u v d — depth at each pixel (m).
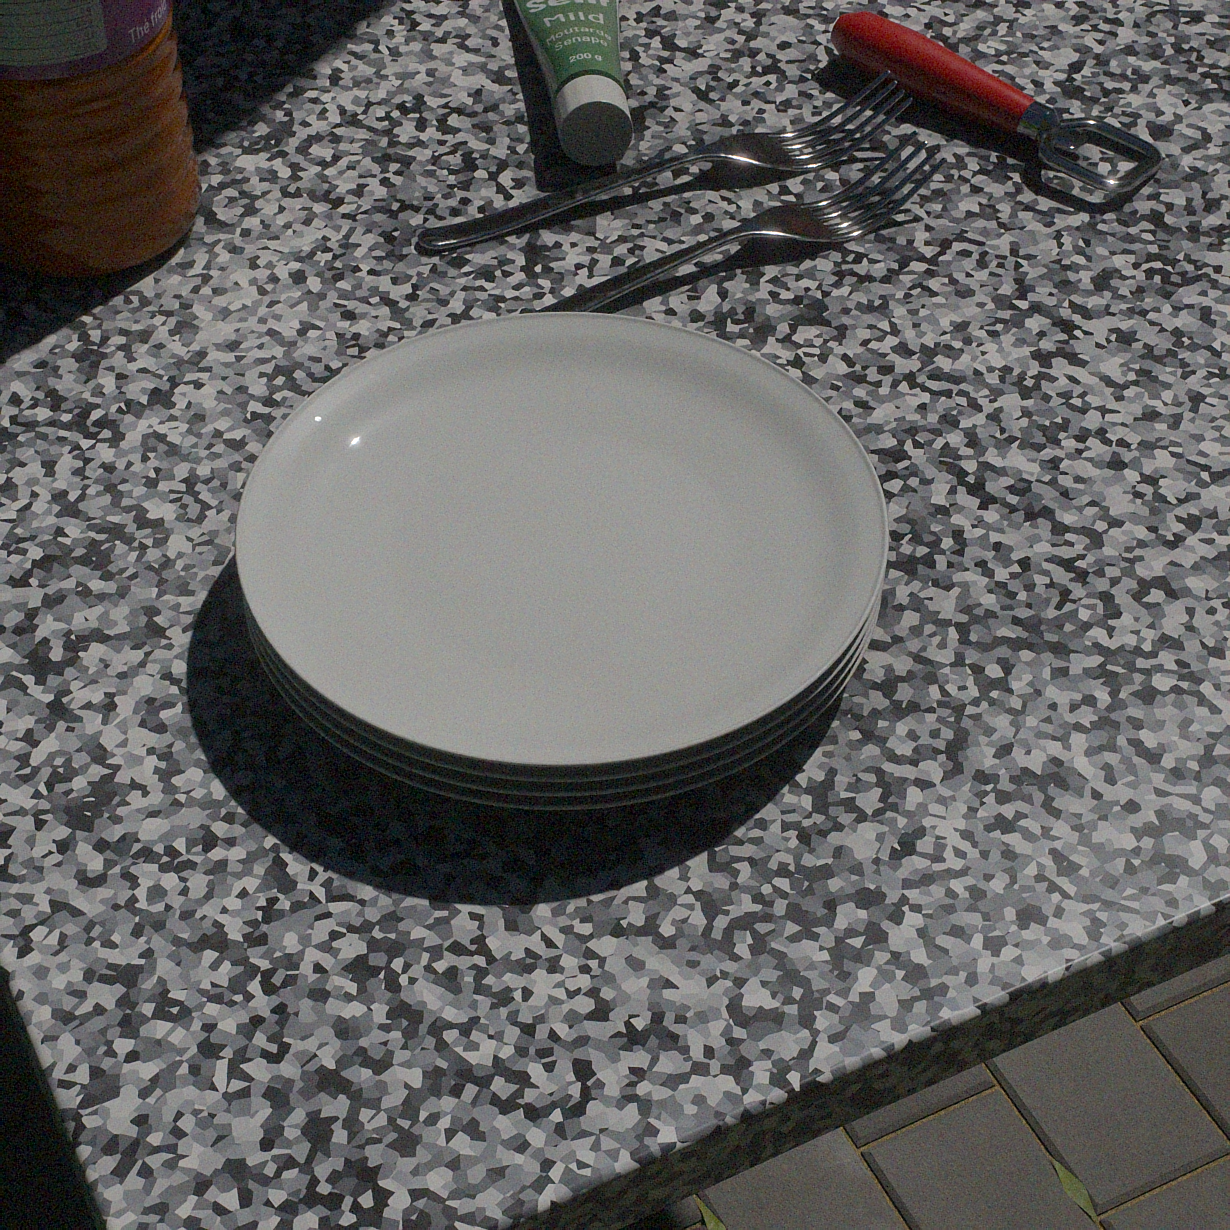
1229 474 0.838
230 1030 0.684
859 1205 1.487
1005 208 0.938
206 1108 0.668
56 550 0.813
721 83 0.995
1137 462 0.842
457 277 0.910
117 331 0.889
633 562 0.774
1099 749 0.754
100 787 0.744
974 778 0.746
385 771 0.721
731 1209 1.485
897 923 0.709
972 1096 1.544
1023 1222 1.481
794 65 1.003
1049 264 0.915
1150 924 0.709
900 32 0.978
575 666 0.744
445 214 0.936
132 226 0.894
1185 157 0.959
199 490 0.832
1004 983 0.695
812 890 0.717
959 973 0.697
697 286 0.907
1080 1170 1.505
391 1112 0.666
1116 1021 1.577
